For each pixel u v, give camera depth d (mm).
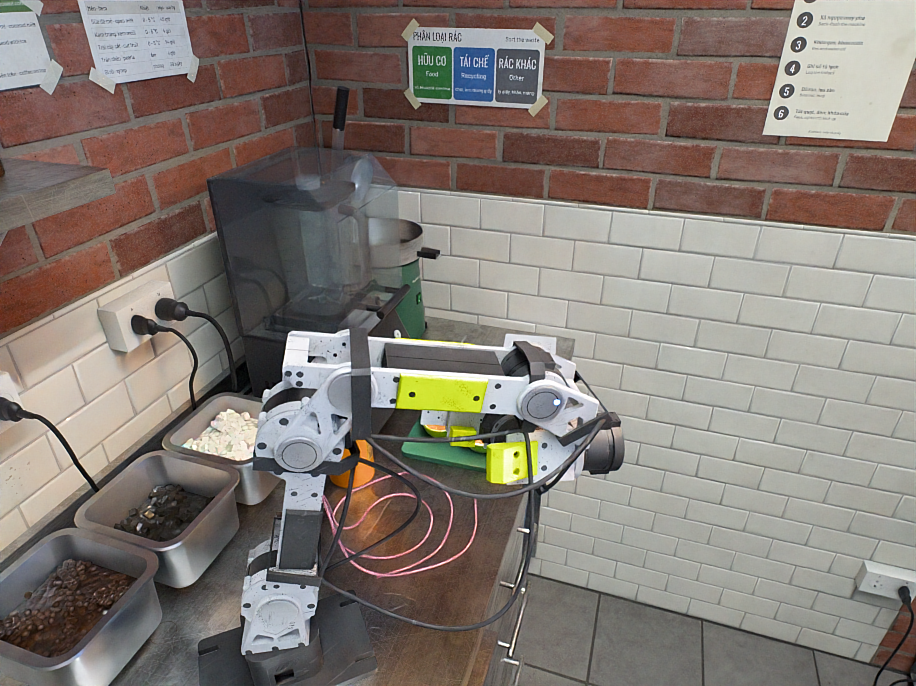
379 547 936
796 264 1259
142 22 940
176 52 1013
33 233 833
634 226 1325
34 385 868
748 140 1175
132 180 972
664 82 1172
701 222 1276
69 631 696
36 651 685
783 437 1456
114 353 992
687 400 1489
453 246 1487
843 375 1338
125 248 981
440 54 1277
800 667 1702
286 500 603
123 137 943
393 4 1261
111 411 1005
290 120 1355
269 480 969
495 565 907
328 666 759
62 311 889
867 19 1029
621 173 1283
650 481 1644
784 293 1294
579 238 1377
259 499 956
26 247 824
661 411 1528
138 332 971
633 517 1724
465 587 873
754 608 1746
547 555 1910
